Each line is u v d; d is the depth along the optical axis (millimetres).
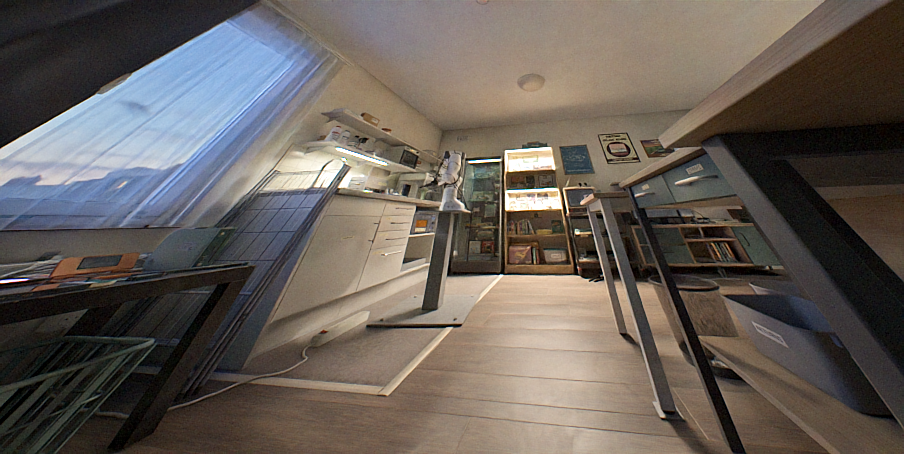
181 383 615
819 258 179
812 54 135
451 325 1104
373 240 1417
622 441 515
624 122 3450
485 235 2691
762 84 166
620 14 1798
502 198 2956
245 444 530
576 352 863
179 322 942
